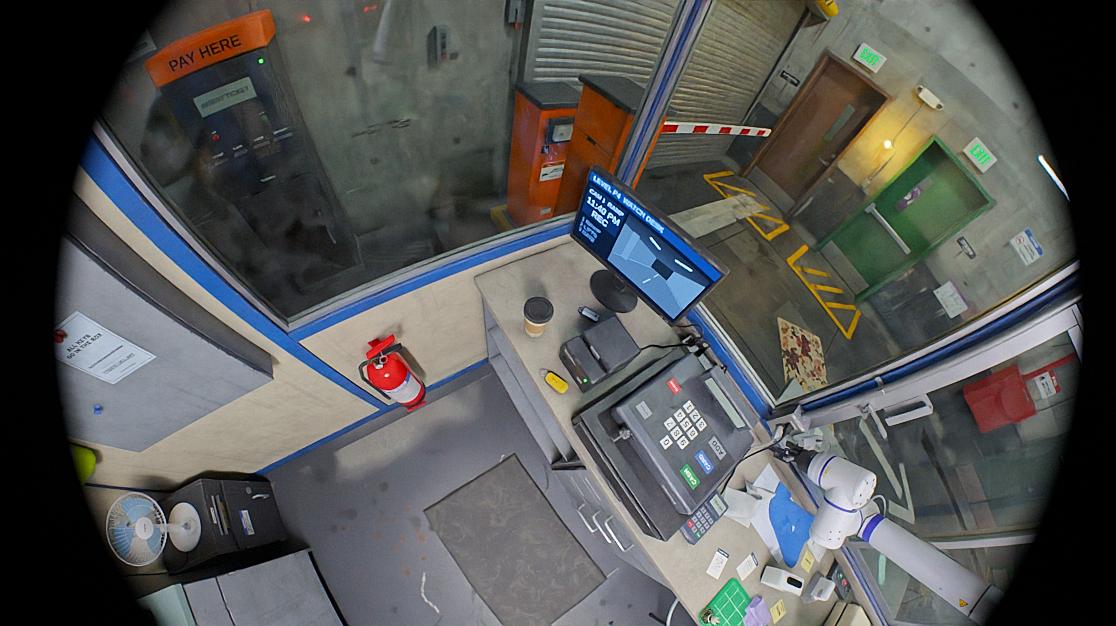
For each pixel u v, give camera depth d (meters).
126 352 0.252
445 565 1.184
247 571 0.582
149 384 0.325
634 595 1.274
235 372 0.505
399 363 0.939
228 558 0.689
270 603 0.582
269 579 0.653
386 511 1.241
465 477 1.430
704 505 0.742
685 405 0.741
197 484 0.663
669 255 0.790
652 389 0.746
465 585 1.155
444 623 1.031
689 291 0.811
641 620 1.203
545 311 0.834
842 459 0.582
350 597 0.970
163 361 0.332
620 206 0.811
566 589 1.236
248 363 0.529
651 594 1.287
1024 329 0.209
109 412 0.255
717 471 0.670
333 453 1.299
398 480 1.334
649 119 0.800
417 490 1.336
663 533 0.627
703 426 0.722
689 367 0.805
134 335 0.255
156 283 0.281
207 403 0.490
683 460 0.669
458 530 1.282
